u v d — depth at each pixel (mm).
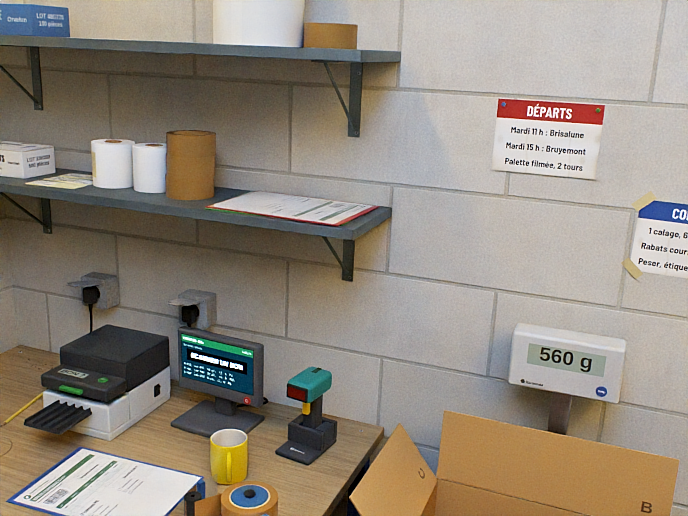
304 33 1495
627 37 1409
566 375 1486
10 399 1852
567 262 1554
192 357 1755
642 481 1457
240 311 1890
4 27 1721
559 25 1448
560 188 1523
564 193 1522
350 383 1822
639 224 1482
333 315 1793
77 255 2045
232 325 1910
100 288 1976
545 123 1501
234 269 1866
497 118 1534
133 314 2023
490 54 1510
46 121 1972
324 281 1779
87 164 1956
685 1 1359
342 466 1615
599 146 1474
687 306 1487
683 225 1453
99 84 1881
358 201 1696
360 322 1770
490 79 1522
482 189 1583
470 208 1603
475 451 1574
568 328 1588
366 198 1687
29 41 1621
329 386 1661
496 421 1549
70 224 2028
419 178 1629
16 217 2094
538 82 1488
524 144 1526
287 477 1566
